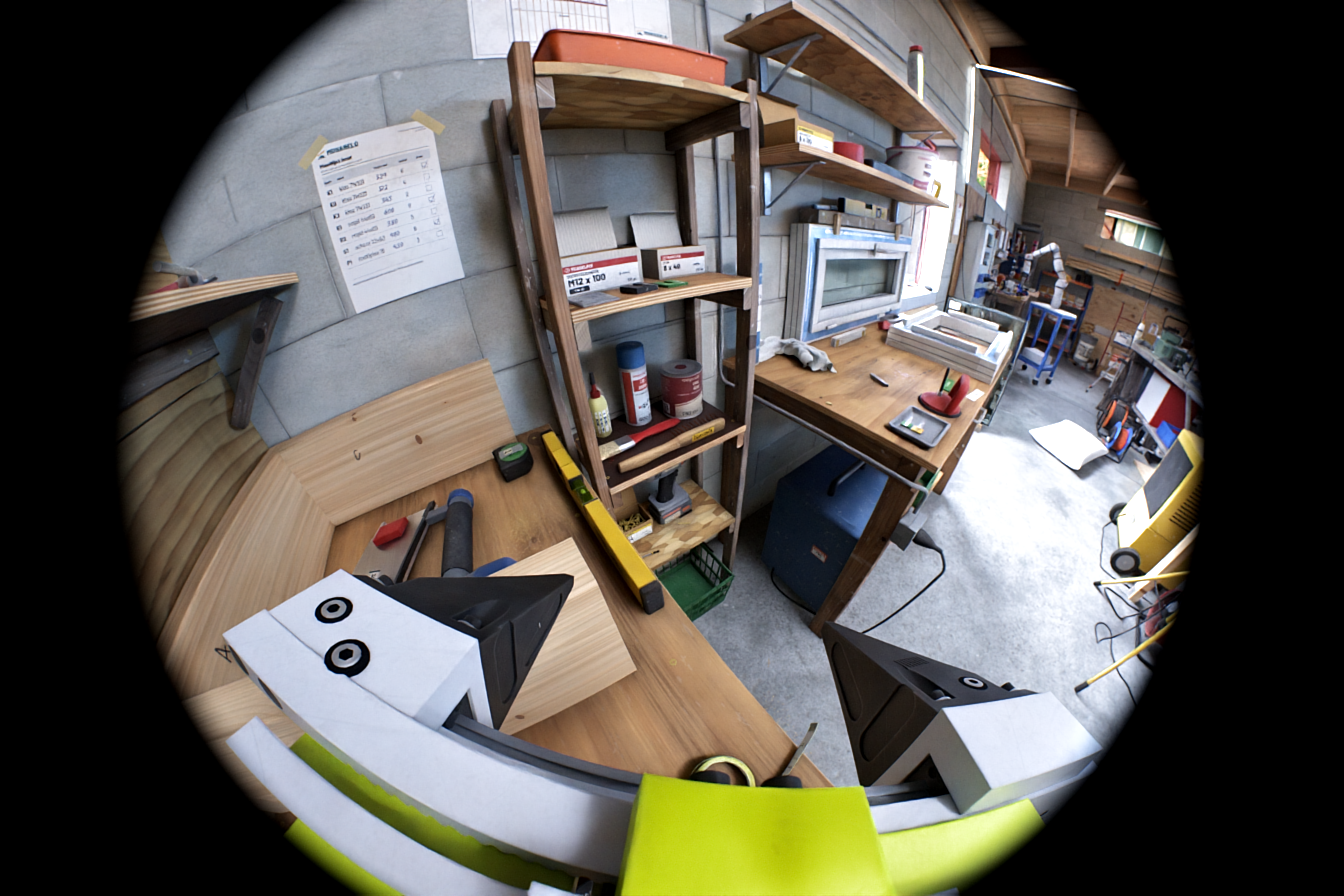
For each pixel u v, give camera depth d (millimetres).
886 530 669
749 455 1294
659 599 355
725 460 1172
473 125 386
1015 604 913
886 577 1180
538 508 524
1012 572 1030
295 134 234
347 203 341
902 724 54
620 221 619
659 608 367
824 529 924
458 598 70
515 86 258
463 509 469
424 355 540
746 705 270
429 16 236
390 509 536
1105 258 2268
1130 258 1893
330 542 460
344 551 448
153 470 158
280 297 339
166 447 184
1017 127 1617
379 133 312
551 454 573
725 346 950
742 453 836
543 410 738
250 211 248
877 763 54
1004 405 2147
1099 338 2677
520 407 703
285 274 301
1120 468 1302
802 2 462
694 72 343
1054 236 2839
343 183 321
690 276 625
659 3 374
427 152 372
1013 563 1063
